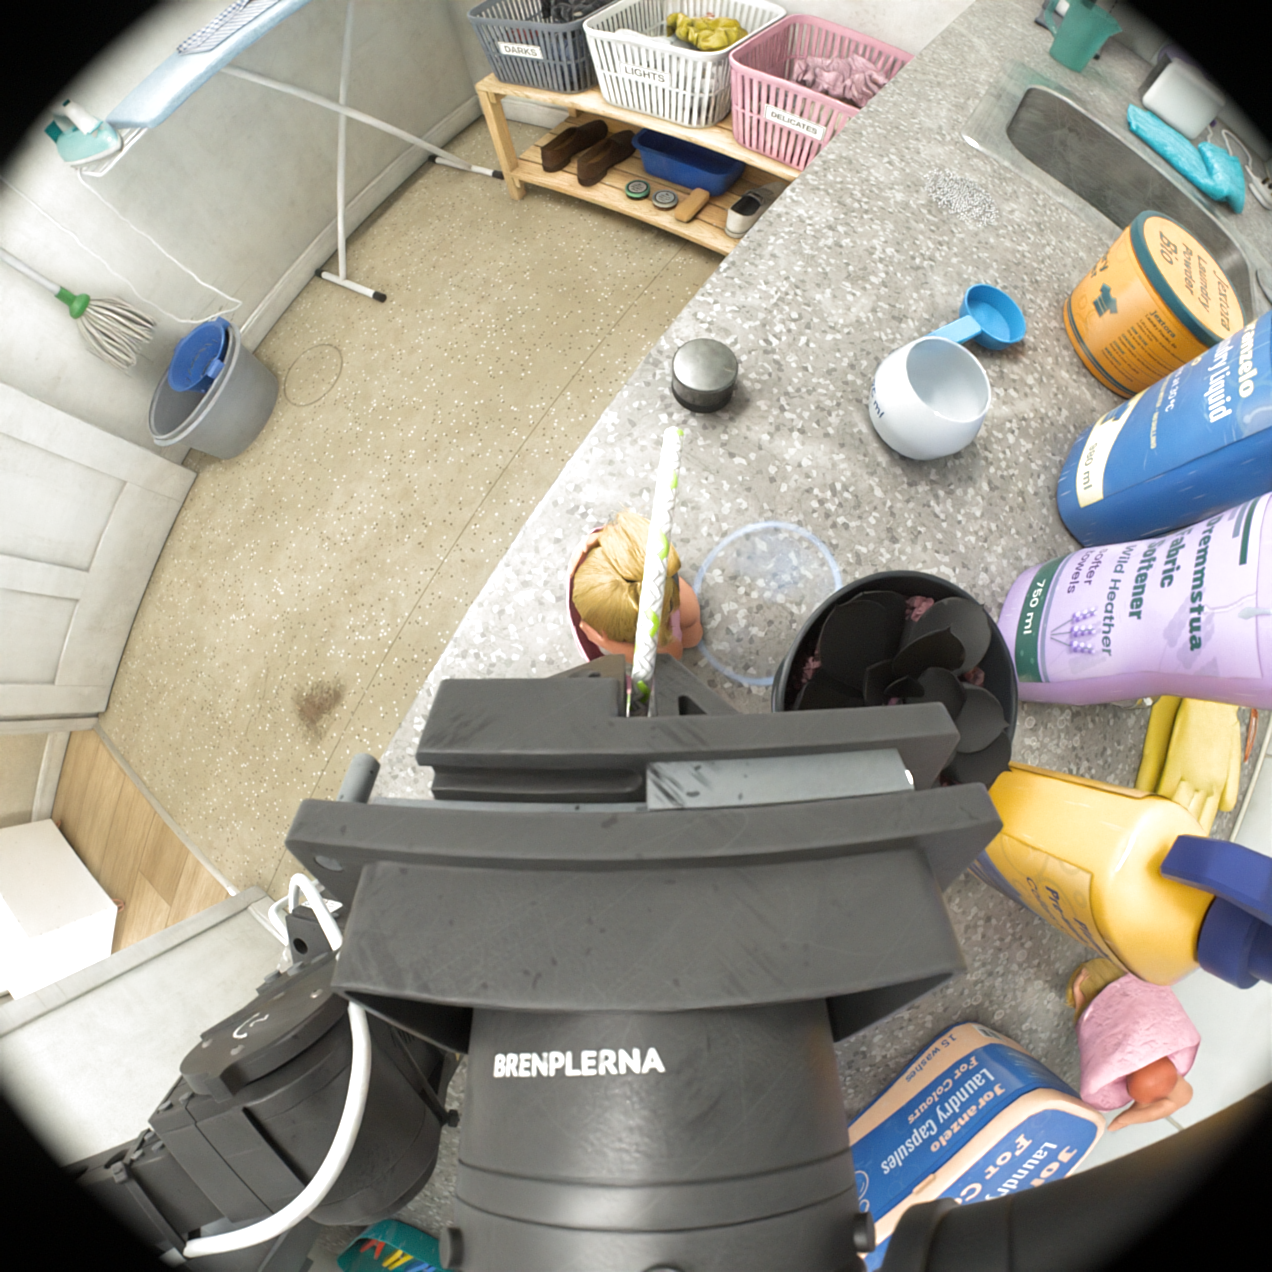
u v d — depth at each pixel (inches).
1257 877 2.64
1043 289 11.89
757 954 2.13
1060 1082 7.44
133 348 34.58
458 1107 10.45
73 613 40.10
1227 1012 7.00
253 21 17.51
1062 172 16.43
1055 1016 10.07
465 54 43.90
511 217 52.05
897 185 12.33
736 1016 2.04
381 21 32.08
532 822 2.56
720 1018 2.02
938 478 11.47
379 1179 4.10
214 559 49.59
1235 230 12.01
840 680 7.64
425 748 2.93
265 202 39.67
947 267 12.00
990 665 7.80
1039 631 9.24
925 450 10.20
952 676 7.12
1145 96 12.34
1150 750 10.47
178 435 40.98
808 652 8.28
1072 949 10.26
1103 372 11.15
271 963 38.71
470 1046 2.33
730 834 2.51
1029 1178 6.12
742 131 31.37
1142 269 8.01
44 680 38.12
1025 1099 6.68
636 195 45.64
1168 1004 6.76
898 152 12.48
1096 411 11.50
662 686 4.82
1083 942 5.61
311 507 49.55
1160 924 3.96
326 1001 5.23
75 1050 16.82
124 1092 17.30
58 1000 18.45
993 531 11.32
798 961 2.09
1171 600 5.88
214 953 34.65
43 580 34.53
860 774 2.88
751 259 12.13
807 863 2.50
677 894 2.40
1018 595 10.48
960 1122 7.37
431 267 51.75
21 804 42.13
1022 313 11.82
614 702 3.26
